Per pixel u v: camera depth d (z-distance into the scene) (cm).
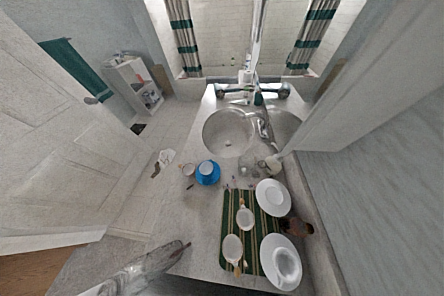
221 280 27.7
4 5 81.4
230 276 28.1
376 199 17.1
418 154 13.3
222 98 86.0
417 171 13.3
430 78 11.2
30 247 60.8
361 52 10.4
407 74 11.2
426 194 12.5
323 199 27.4
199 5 174.6
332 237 24.2
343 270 21.3
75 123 77.4
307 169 33.9
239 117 79.6
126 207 114.1
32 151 59.8
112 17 161.1
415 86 12.0
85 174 84.0
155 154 156.6
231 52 221.9
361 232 18.8
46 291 70.9
